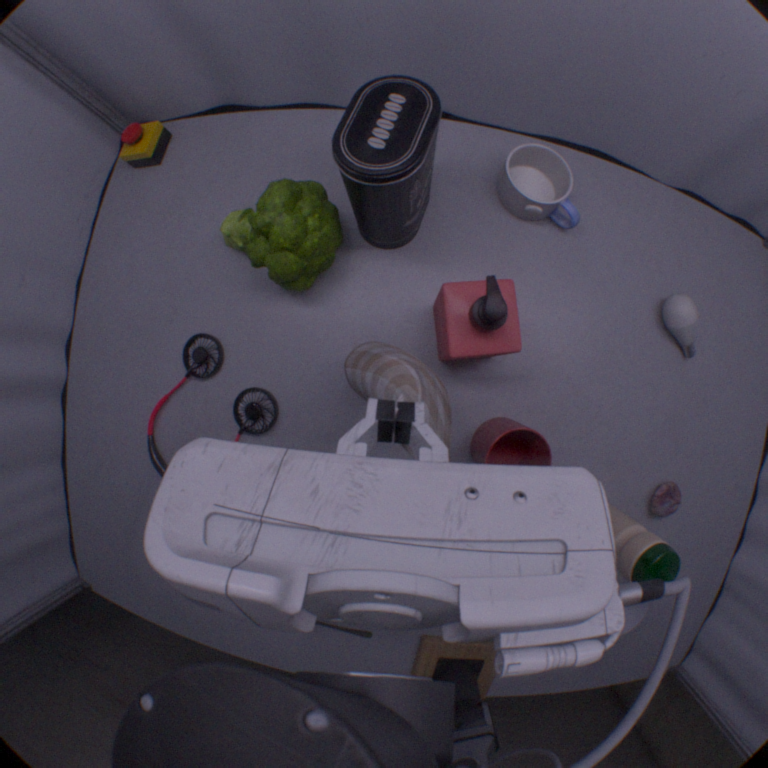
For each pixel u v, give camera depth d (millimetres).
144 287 522
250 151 507
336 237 425
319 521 137
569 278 489
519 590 116
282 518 136
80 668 574
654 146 400
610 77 307
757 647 309
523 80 366
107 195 524
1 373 374
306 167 504
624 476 491
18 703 317
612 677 498
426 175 370
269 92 465
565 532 134
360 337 506
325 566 125
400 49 362
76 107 372
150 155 479
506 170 426
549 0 218
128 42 286
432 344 501
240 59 377
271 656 529
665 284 479
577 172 482
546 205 431
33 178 347
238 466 153
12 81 206
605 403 490
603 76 311
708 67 202
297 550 129
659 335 482
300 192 389
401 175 300
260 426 507
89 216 512
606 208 481
